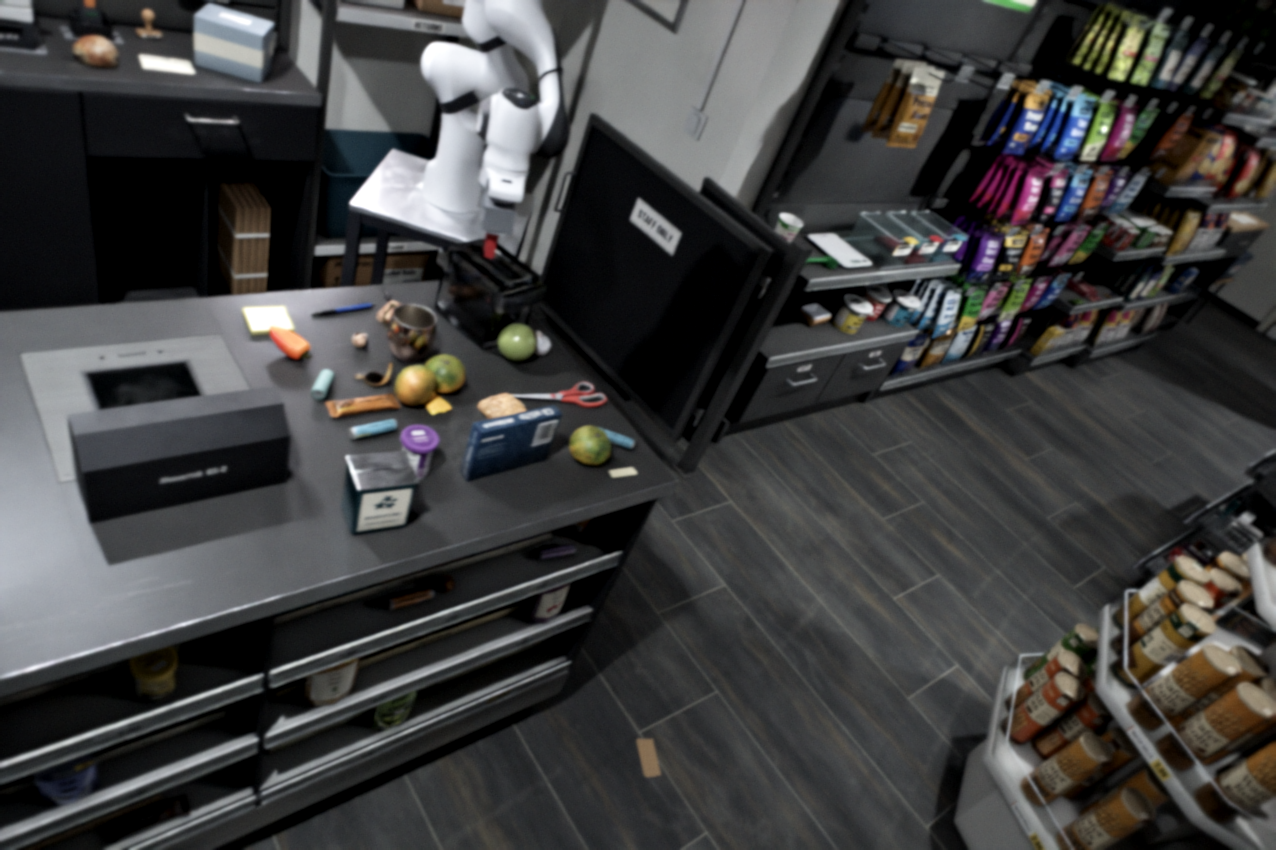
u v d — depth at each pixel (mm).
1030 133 3013
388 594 1503
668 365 2980
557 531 1754
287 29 2650
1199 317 6728
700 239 2729
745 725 2354
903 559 3149
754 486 3196
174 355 1440
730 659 2517
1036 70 3217
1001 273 3621
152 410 1147
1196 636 1764
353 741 1709
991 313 4131
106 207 2734
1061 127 3121
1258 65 4182
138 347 1427
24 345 1349
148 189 2770
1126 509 3980
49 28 2244
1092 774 2002
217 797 1550
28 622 1018
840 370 3449
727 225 2621
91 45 2139
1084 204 3678
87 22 2251
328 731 1708
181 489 1195
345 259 2110
